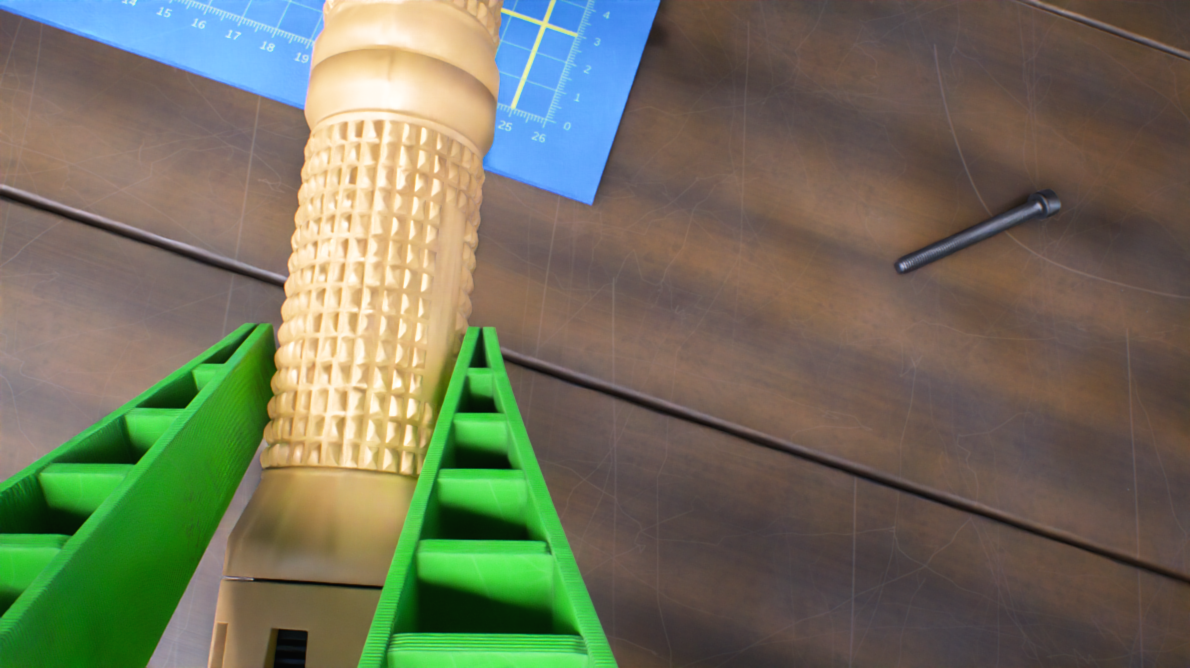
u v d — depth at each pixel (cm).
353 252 13.2
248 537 12.3
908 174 29.5
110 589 9.3
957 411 27.4
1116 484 27.3
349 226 13.3
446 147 13.9
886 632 25.3
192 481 11.2
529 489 9.9
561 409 25.9
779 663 24.7
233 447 12.5
